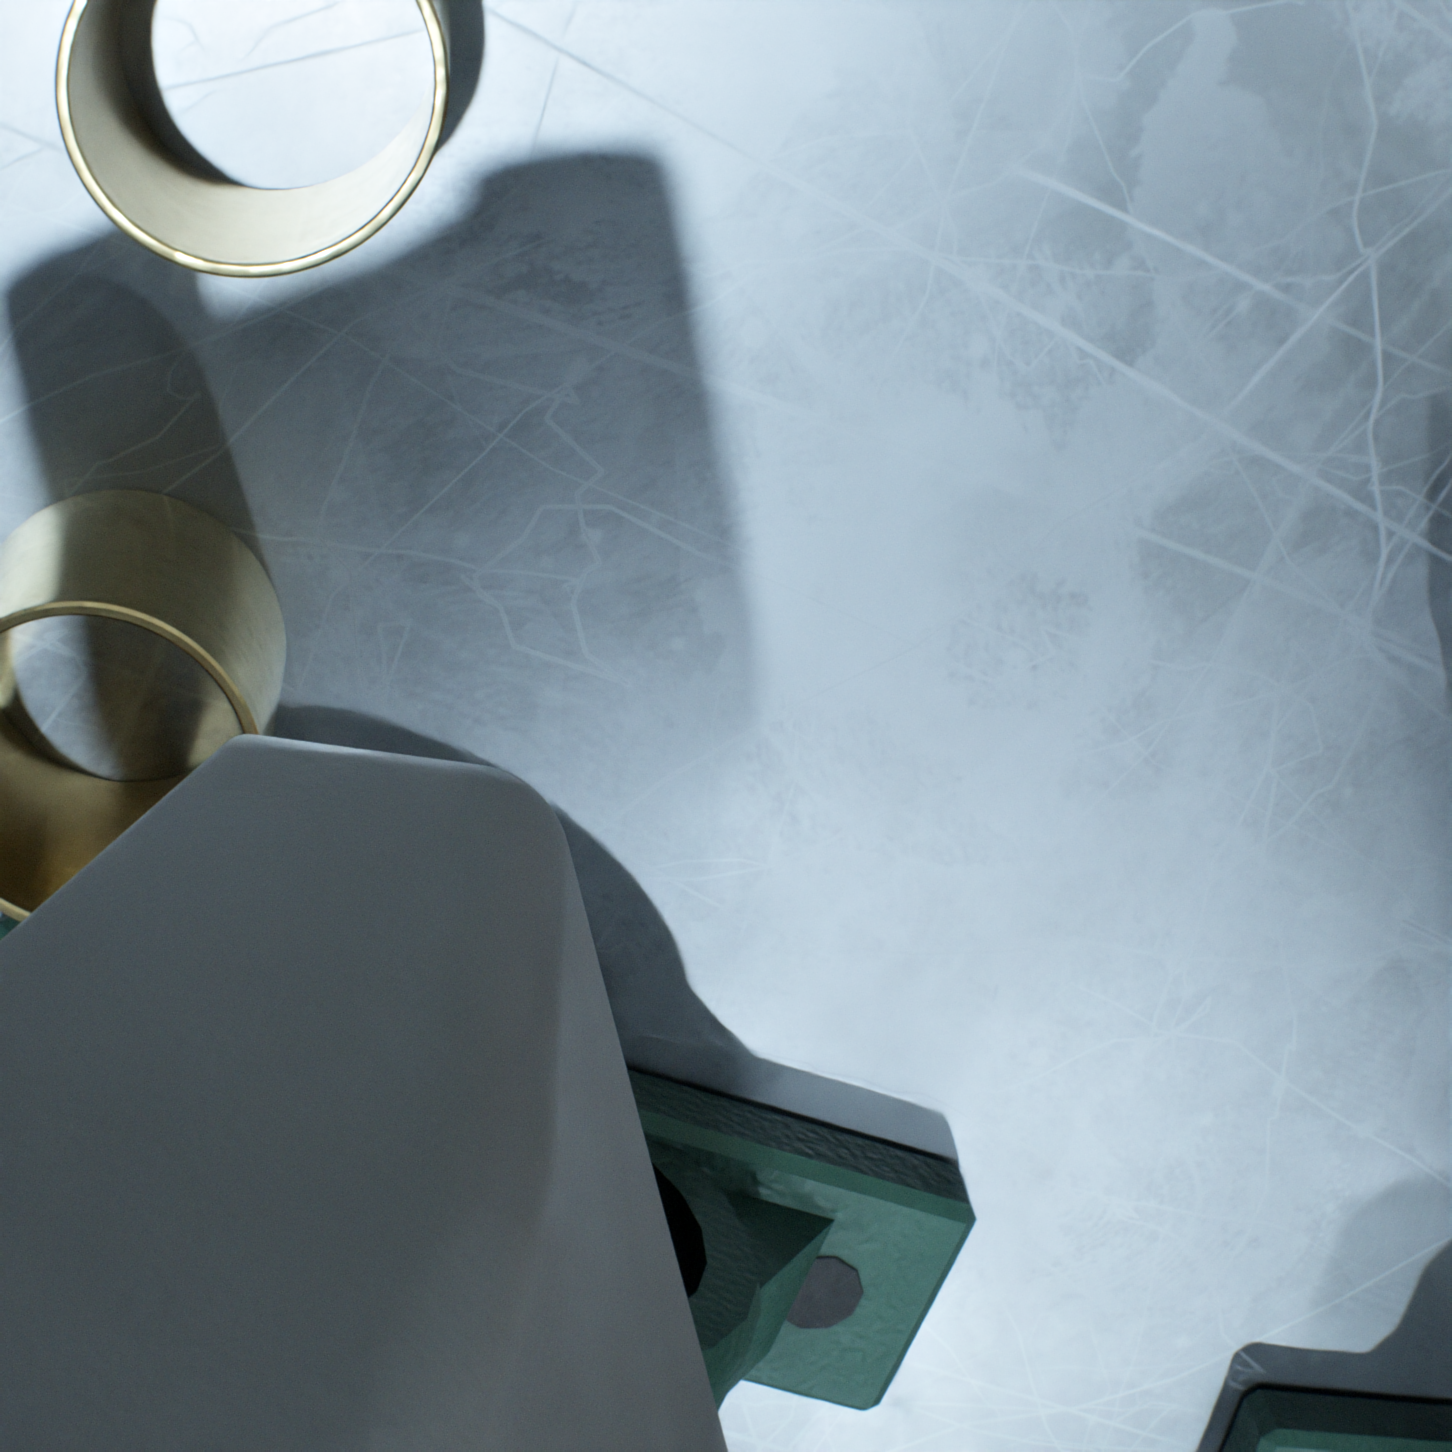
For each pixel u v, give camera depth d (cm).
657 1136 34.2
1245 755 34.4
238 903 10.9
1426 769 34.8
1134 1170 36.9
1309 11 30.5
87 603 27.7
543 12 29.7
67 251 30.2
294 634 32.4
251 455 31.5
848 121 30.6
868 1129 36.2
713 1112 35.0
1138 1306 37.9
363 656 32.6
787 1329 35.7
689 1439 12.9
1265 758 34.5
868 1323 35.8
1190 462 32.7
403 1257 8.7
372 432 31.5
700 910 34.5
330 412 31.4
